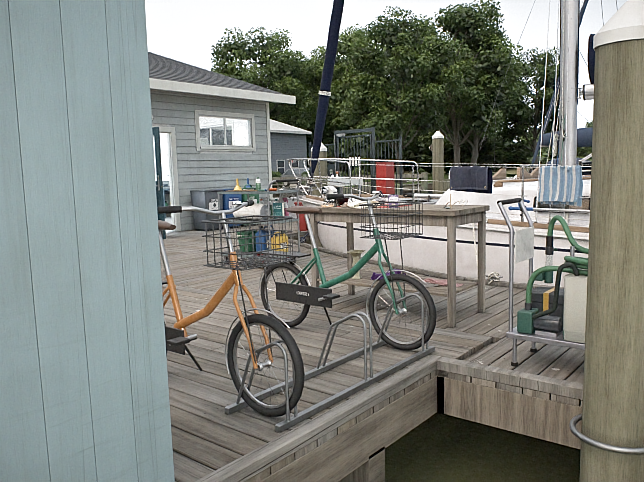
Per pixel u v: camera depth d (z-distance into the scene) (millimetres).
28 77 1597
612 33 2293
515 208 6002
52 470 1708
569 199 5547
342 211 4703
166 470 2031
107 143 1793
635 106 2279
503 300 5060
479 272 4592
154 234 1943
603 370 2473
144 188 1904
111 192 1812
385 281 3680
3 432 1594
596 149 2425
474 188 6377
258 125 13966
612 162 2353
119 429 1877
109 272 1821
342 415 2647
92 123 1751
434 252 6809
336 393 3024
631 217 2337
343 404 2728
